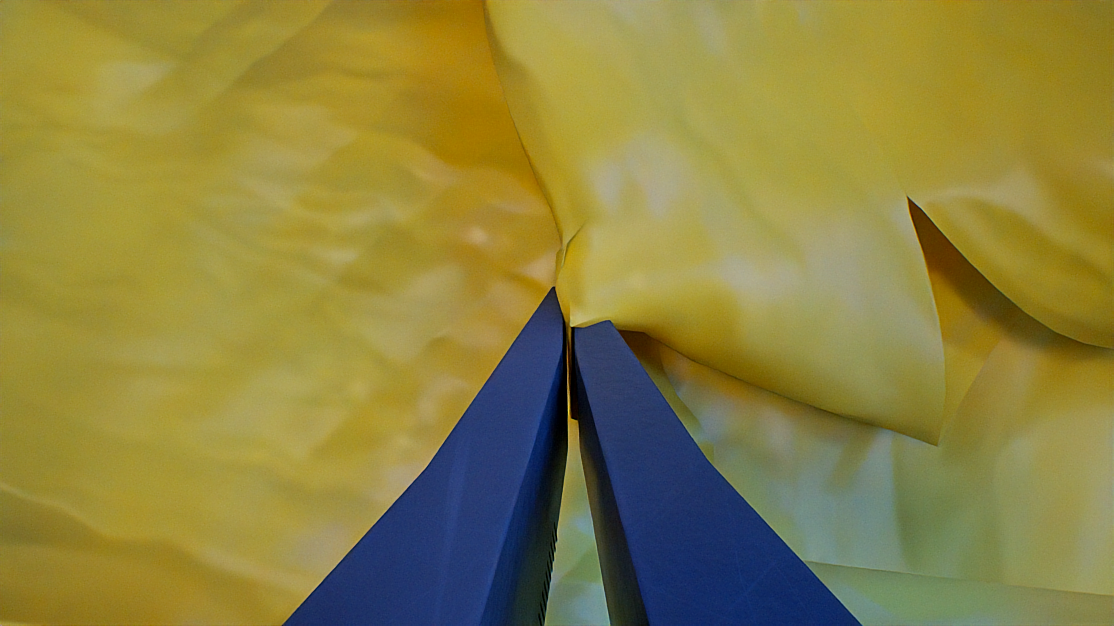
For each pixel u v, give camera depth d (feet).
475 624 0.217
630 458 0.270
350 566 0.236
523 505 0.268
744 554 0.233
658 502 0.252
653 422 0.285
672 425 0.283
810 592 0.221
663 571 0.229
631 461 0.268
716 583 0.225
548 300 0.359
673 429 0.281
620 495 0.255
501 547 0.240
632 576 0.238
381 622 0.219
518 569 0.268
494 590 0.233
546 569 0.328
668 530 0.242
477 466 0.270
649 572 0.229
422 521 0.250
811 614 0.215
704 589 0.223
